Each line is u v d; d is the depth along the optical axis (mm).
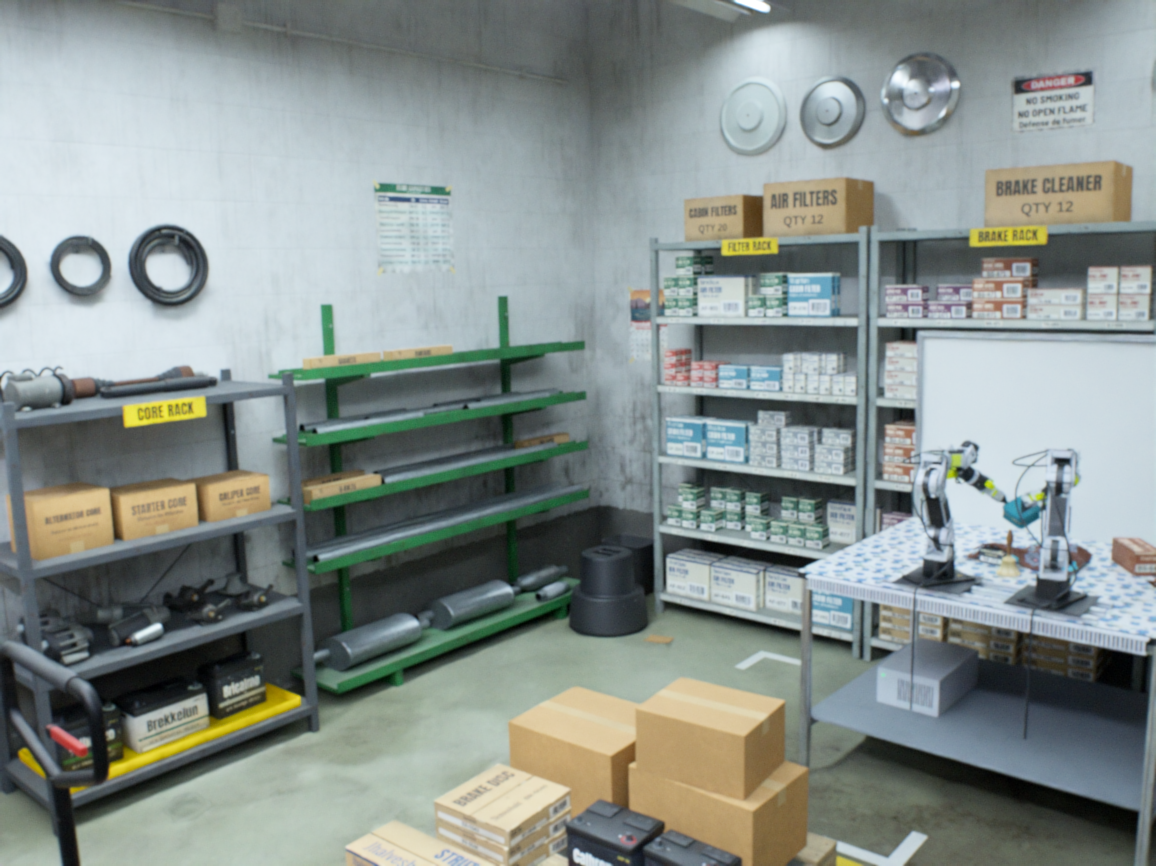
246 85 4264
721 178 5457
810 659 3654
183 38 4030
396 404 5033
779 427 4999
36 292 3682
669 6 5518
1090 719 3562
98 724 1588
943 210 4704
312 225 4576
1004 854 3143
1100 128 4216
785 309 4891
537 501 5458
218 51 4152
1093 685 3853
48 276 3710
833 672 4666
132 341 3979
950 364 4151
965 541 3920
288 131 4439
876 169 4888
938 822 3350
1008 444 4033
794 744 3961
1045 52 4315
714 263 5558
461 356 4923
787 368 4890
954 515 4223
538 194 5690
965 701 3761
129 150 3904
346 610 4838
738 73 5302
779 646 5017
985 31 4465
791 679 4602
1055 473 3107
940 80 4602
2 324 3600
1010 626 3086
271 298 4445
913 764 3759
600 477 6300
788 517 5115
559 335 5920
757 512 5230
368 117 4761
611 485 6251
